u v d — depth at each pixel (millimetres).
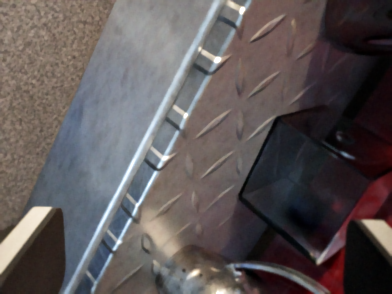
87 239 280
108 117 276
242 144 304
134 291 321
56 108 901
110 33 281
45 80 844
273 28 248
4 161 888
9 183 930
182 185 280
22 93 825
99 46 287
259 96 282
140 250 291
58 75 858
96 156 281
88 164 285
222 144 285
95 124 284
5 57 760
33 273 94
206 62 235
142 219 270
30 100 846
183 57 239
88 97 290
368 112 397
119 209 270
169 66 246
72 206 293
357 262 98
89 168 284
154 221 282
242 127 290
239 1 224
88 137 287
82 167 289
